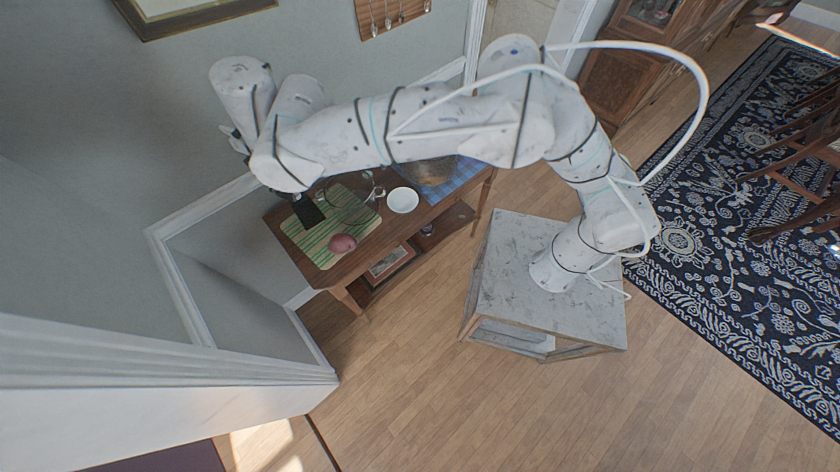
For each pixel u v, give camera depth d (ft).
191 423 1.993
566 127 1.431
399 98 1.257
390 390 4.503
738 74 8.407
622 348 2.718
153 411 1.588
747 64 8.648
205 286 2.781
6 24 1.368
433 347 4.808
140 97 1.868
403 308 5.129
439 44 3.289
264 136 1.466
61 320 1.275
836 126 5.304
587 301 2.939
